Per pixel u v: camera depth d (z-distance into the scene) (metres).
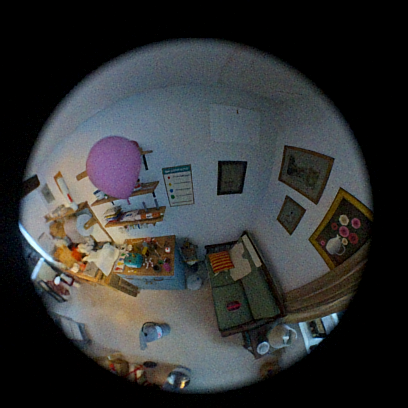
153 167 0.804
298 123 0.378
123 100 0.375
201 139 0.706
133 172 0.338
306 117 0.280
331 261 0.289
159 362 0.456
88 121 0.367
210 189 1.010
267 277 0.858
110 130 0.508
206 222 1.286
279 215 0.896
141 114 0.500
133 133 0.586
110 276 0.909
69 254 0.781
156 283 1.136
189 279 1.585
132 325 0.886
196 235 1.420
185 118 0.583
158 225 1.229
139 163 0.357
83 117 0.291
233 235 1.530
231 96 0.464
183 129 0.640
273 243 1.033
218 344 0.720
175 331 0.911
